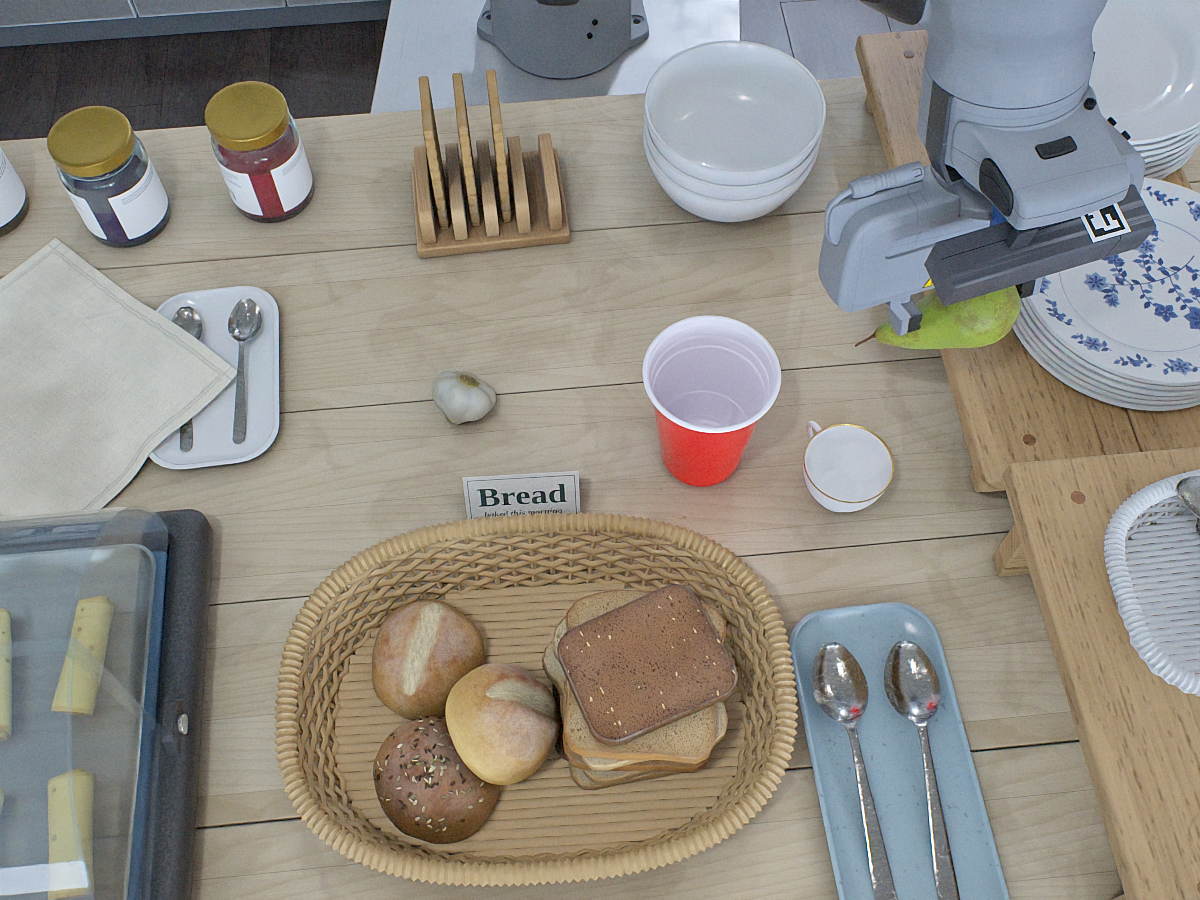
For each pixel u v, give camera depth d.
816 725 0.844
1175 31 1.002
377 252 1.058
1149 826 0.712
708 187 0.993
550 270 1.047
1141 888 0.695
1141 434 0.893
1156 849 0.705
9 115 2.199
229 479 0.949
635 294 1.034
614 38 1.300
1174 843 0.707
